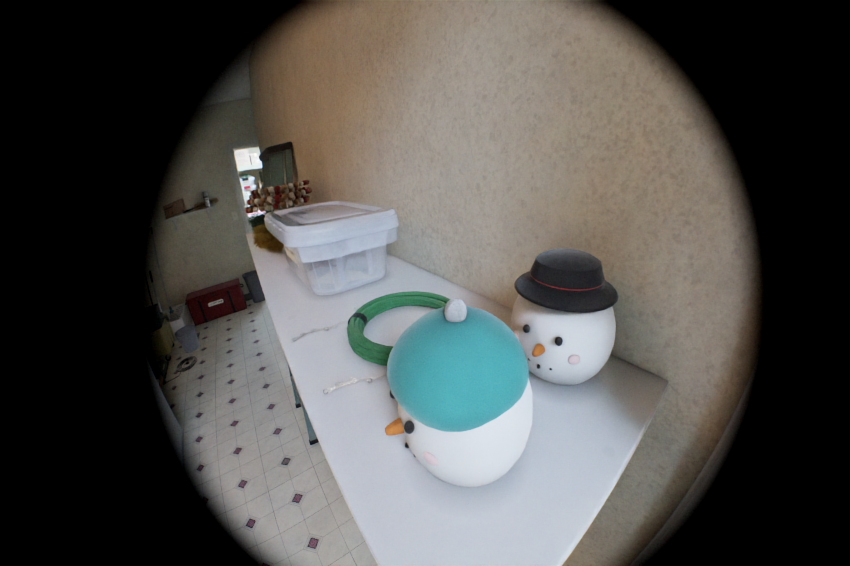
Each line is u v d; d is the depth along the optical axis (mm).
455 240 482
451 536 159
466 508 175
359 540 1298
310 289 517
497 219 394
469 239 453
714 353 225
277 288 530
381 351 308
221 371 2522
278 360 2682
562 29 247
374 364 314
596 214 284
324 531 1328
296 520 1368
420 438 159
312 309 443
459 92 379
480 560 146
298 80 950
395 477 196
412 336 164
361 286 518
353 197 797
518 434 157
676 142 207
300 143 1126
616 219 269
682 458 269
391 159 574
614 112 239
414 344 158
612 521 369
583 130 268
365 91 582
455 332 155
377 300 419
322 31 680
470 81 359
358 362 318
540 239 348
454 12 339
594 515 167
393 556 149
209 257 3519
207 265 3527
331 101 746
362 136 650
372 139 615
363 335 333
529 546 151
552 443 215
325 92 765
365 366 311
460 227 462
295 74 965
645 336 276
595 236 292
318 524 1359
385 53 486
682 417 262
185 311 3265
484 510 173
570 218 309
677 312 245
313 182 1105
